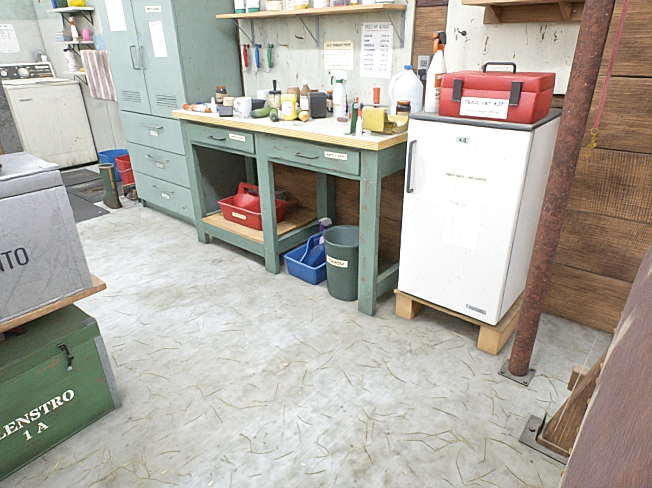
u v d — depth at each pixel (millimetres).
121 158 4224
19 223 1195
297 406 1681
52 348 1432
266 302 2347
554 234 1514
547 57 1814
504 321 1906
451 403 1682
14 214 1180
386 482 1388
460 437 1539
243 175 3309
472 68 2022
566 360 1891
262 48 2817
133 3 2776
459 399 1699
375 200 1939
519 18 1815
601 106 1311
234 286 2501
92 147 4951
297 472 1426
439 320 2172
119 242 3079
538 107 1513
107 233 3227
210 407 1684
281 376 1832
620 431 363
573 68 1314
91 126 4877
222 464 1457
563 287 2116
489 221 1696
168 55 2724
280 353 1965
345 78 2288
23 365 1374
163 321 2204
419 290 2034
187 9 2625
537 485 1371
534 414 1626
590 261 1996
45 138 4564
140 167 3464
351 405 1681
